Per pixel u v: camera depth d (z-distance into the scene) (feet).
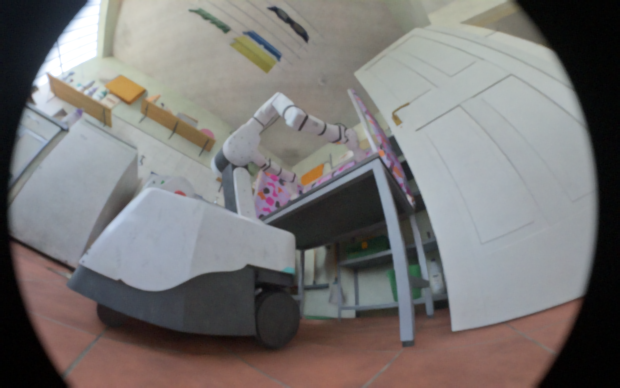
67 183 1.441
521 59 0.805
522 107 0.885
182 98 6.348
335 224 4.042
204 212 1.317
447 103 1.863
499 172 1.147
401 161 4.362
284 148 9.769
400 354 0.929
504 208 1.041
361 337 1.764
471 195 1.396
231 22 3.918
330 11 3.704
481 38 1.389
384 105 3.031
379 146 5.062
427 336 1.213
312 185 6.874
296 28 3.493
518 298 0.670
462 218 1.435
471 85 1.519
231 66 5.563
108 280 0.611
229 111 7.550
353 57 5.229
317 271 6.298
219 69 5.600
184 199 1.288
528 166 0.846
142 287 0.723
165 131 5.396
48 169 1.097
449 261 1.387
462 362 0.485
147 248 0.886
